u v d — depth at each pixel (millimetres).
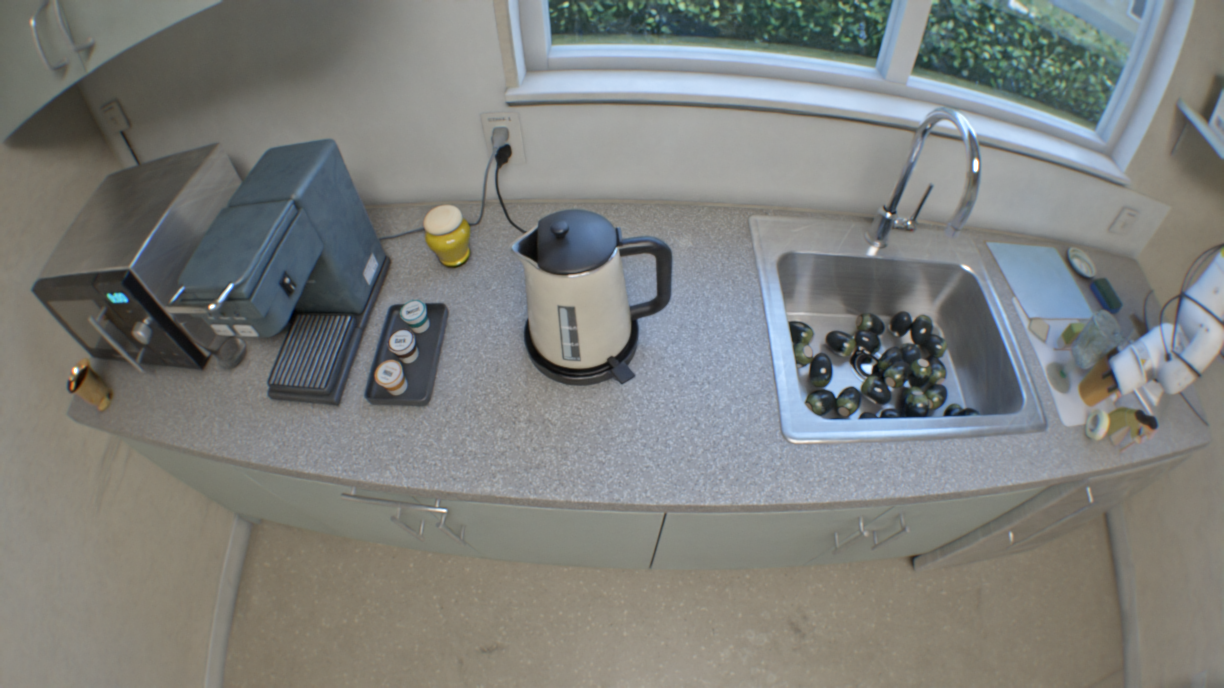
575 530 966
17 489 527
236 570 1351
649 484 683
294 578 1386
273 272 573
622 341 759
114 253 604
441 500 860
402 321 847
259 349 822
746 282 889
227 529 1354
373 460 702
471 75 795
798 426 724
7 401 532
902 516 861
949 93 806
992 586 1307
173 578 1048
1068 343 741
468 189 1008
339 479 691
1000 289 880
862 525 858
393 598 1377
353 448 713
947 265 923
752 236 952
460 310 863
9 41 256
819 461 693
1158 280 1016
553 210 1006
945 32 3698
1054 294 870
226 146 879
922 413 836
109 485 862
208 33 652
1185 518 907
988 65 3854
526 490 680
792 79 837
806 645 1282
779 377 772
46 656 443
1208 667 470
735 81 823
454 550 1269
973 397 893
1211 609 602
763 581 1408
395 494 862
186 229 713
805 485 674
